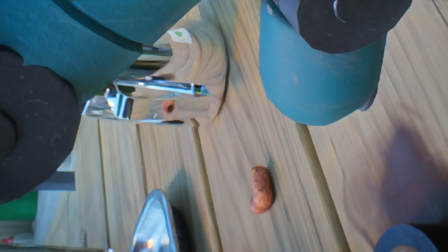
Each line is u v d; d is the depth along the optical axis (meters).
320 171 0.392
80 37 0.081
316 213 0.382
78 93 0.088
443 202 0.290
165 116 0.464
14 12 0.078
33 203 5.713
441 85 0.300
